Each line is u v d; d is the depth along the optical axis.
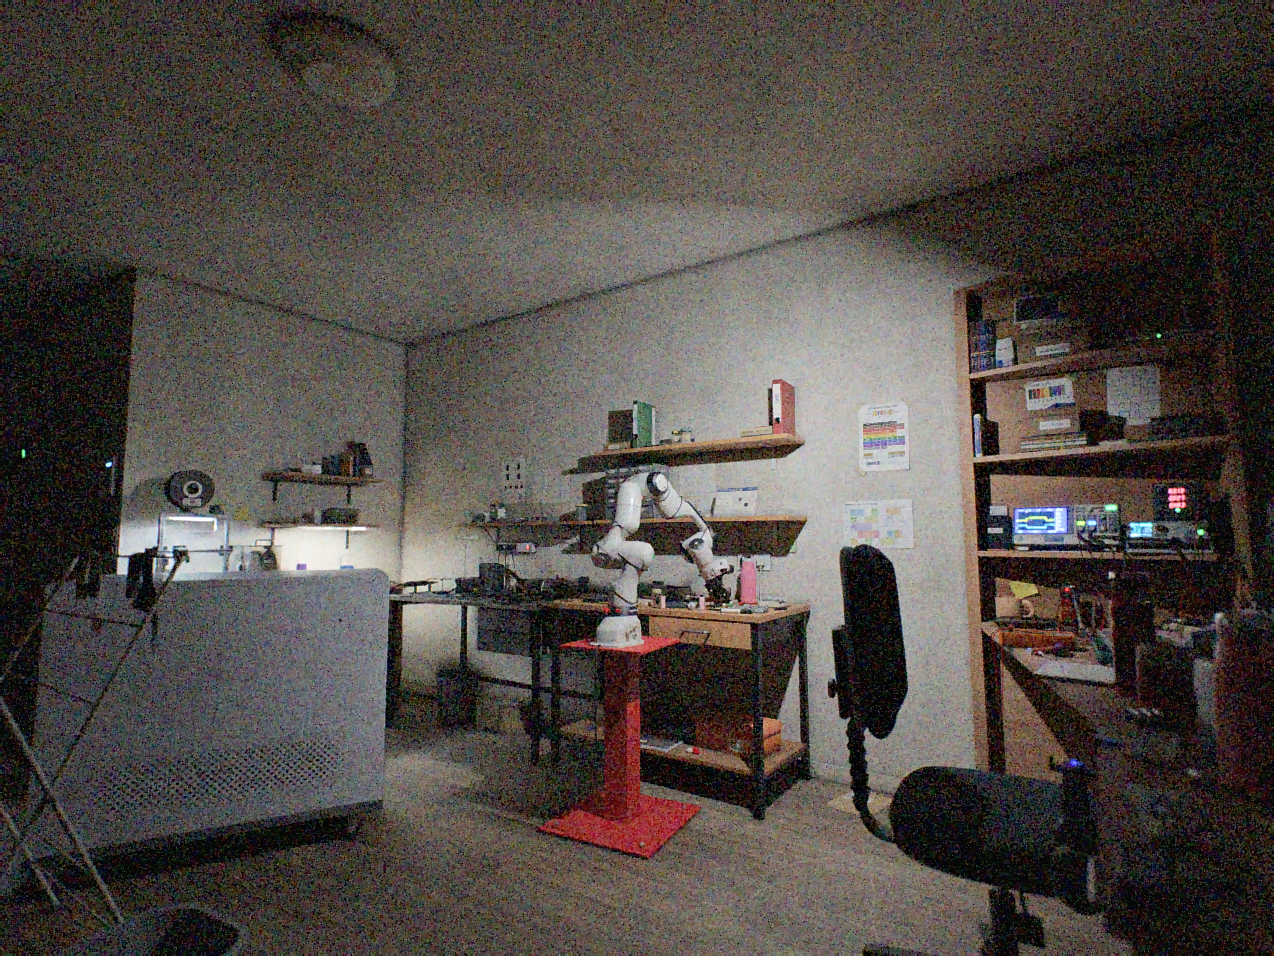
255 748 2.198
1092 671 1.530
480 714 3.653
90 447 3.702
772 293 3.194
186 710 2.127
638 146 2.408
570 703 3.733
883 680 1.357
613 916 1.850
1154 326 2.331
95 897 1.984
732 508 3.106
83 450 3.763
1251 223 2.223
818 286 3.064
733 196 2.760
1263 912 0.570
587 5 1.779
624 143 2.390
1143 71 2.052
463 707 3.779
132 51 1.955
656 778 2.901
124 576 2.398
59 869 1.997
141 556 1.679
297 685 2.264
